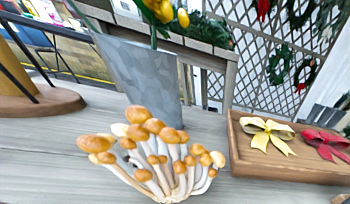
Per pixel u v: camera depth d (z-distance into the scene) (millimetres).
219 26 483
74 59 2197
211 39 494
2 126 141
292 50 1435
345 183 202
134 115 78
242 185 158
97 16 326
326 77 1794
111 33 375
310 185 191
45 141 139
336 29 1321
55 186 106
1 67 135
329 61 1658
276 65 1532
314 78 1717
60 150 134
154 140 98
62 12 1814
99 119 194
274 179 176
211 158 95
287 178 177
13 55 156
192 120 272
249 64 1641
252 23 1295
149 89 154
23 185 101
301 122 2014
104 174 125
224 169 173
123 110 234
